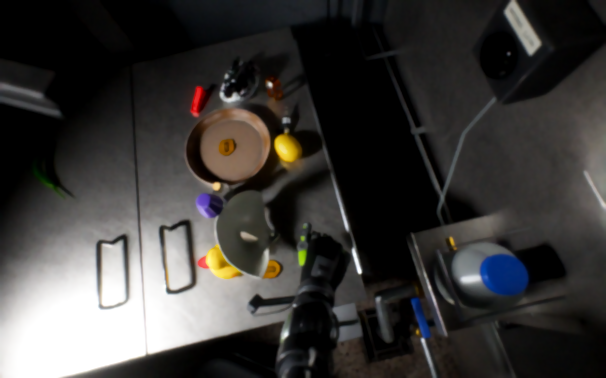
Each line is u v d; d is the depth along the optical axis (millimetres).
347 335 658
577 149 477
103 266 712
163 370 1324
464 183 822
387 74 1181
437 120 884
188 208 743
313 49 1174
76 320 678
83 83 886
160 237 678
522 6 422
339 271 561
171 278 693
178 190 760
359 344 1305
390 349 1292
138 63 895
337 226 705
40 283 710
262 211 710
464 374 1141
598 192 458
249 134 789
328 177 744
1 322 688
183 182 766
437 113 875
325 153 763
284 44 881
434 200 1035
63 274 713
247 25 1007
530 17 414
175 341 651
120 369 1337
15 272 722
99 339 662
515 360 823
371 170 1548
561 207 527
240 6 938
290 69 851
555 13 408
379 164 1555
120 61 901
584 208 485
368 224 1464
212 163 771
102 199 766
